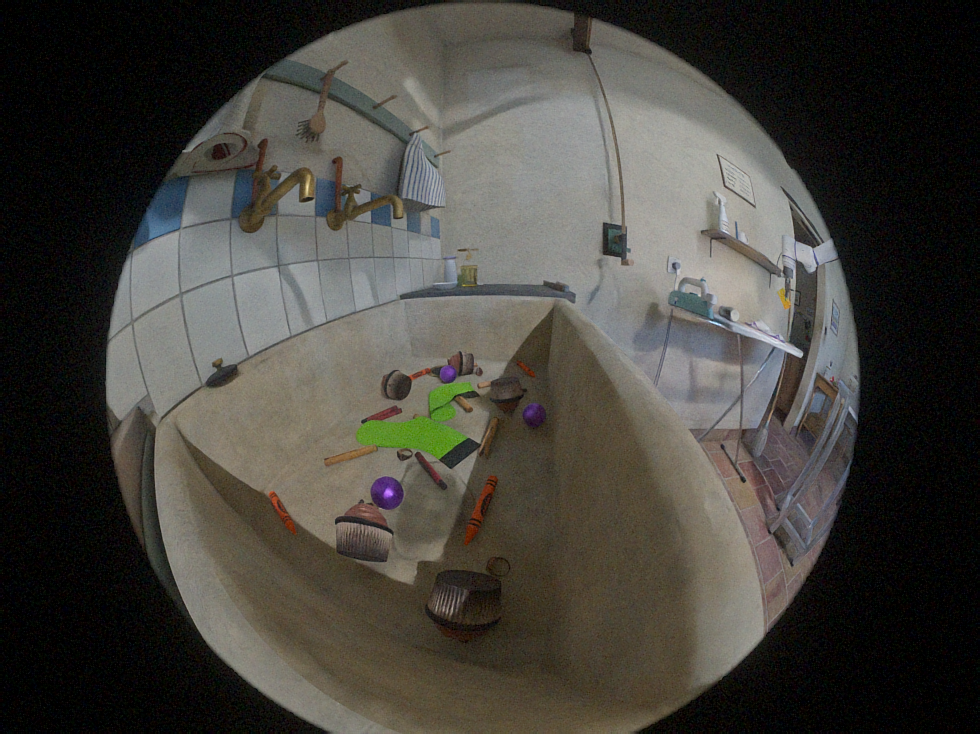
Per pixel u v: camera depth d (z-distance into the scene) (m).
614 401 0.135
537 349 0.632
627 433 0.107
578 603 0.093
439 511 0.250
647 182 0.602
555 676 0.058
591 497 0.137
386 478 0.247
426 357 0.721
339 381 0.428
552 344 0.564
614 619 0.052
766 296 0.553
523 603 0.148
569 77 0.346
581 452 0.187
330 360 0.399
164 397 0.081
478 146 0.708
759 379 0.777
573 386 0.261
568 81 0.369
